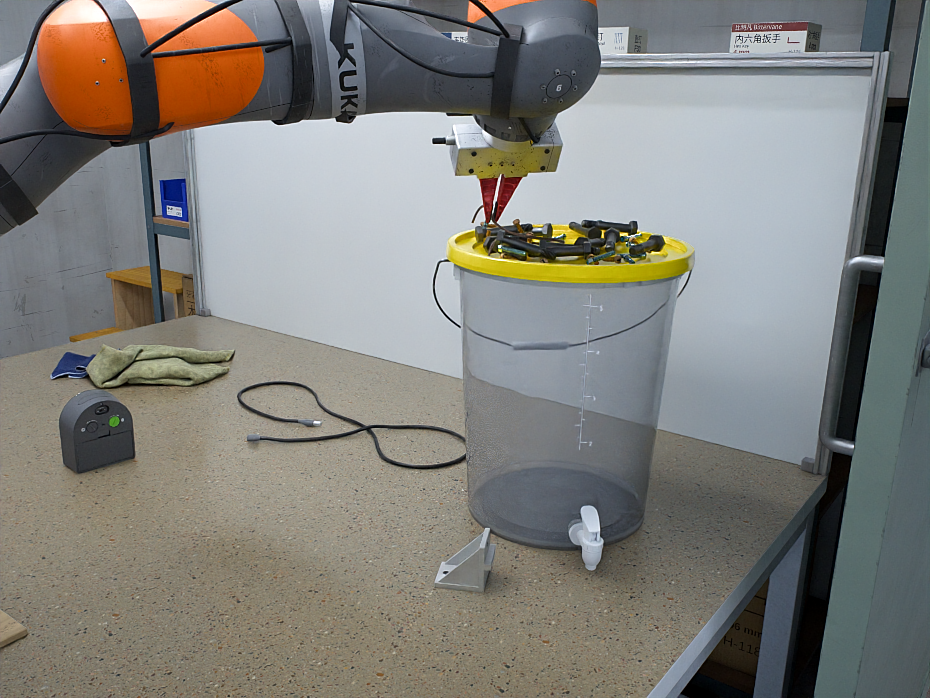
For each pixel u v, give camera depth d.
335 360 1.899
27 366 1.824
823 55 1.226
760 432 1.428
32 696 0.844
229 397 1.663
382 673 0.886
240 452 1.414
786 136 1.299
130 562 1.084
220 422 1.539
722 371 1.444
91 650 0.914
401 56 0.797
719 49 1.914
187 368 1.726
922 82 0.747
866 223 1.255
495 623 0.972
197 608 0.991
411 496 1.271
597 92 1.466
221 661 0.900
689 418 1.500
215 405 1.620
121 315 3.204
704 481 1.337
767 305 1.374
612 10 2.040
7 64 0.809
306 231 1.968
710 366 1.455
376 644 0.932
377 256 1.854
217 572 1.064
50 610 0.982
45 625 0.955
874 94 1.200
